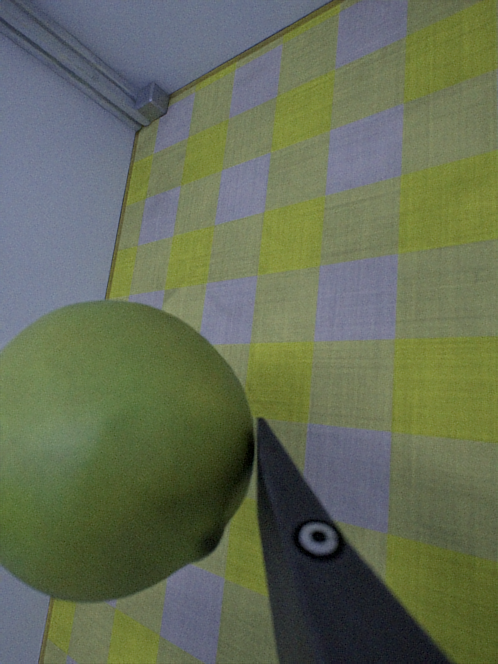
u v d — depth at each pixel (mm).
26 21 265
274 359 214
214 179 277
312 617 53
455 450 155
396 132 201
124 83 322
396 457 167
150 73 315
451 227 175
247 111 272
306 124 238
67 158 304
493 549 142
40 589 80
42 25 276
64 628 267
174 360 86
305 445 193
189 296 265
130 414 76
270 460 83
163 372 83
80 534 73
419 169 189
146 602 230
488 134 174
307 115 239
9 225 271
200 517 85
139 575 83
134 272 309
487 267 163
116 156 338
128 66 311
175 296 274
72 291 303
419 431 164
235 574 200
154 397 79
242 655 189
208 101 300
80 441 73
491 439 149
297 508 71
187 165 298
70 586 78
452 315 167
